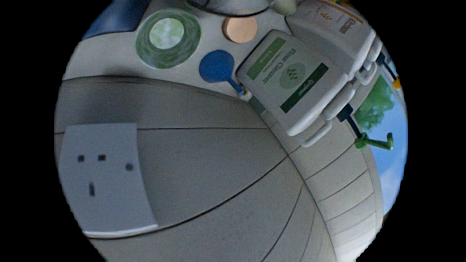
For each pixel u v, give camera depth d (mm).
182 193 95
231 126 233
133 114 107
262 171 196
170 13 60
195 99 219
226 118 242
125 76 126
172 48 134
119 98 100
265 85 211
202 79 244
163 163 102
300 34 168
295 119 175
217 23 137
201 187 112
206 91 274
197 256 53
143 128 110
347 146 194
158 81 181
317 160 264
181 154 124
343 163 200
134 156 58
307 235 133
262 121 380
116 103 93
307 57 140
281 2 81
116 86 103
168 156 111
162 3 55
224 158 163
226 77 201
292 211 168
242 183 150
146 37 82
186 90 221
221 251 68
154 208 67
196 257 52
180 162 116
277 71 188
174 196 87
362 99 144
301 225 148
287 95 181
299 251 94
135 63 120
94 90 65
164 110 148
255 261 68
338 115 149
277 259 75
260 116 417
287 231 123
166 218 68
